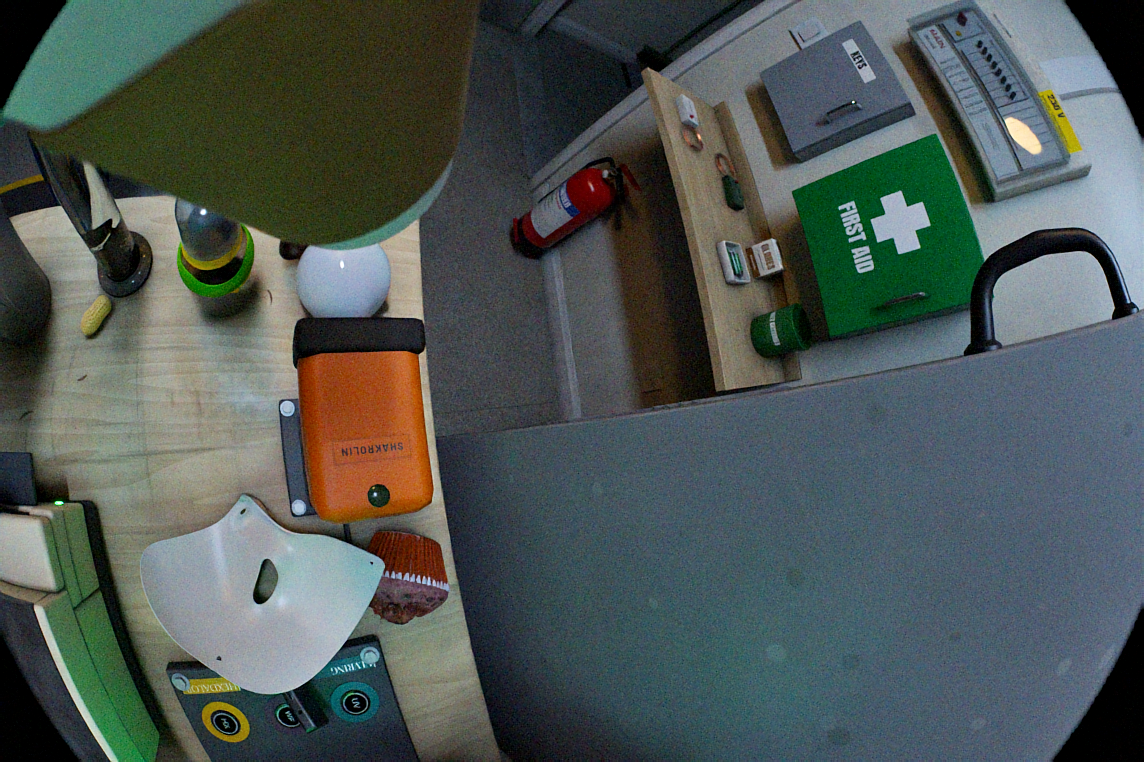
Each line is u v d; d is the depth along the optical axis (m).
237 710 0.209
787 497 0.172
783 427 0.174
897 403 0.134
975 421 0.108
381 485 0.197
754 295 0.882
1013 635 0.080
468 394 1.383
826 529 0.156
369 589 0.271
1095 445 0.064
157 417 0.241
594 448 0.276
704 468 0.209
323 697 0.259
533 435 0.332
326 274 0.282
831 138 0.720
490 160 1.586
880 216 0.611
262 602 0.266
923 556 0.121
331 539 0.275
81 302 0.200
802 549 0.165
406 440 0.210
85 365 0.201
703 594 0.208
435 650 0.344
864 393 0.145
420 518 0.365
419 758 0.301
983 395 0.105
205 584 0.225
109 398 0.214
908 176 0.554
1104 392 0.061
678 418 0.222
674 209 1.141
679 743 0.214
